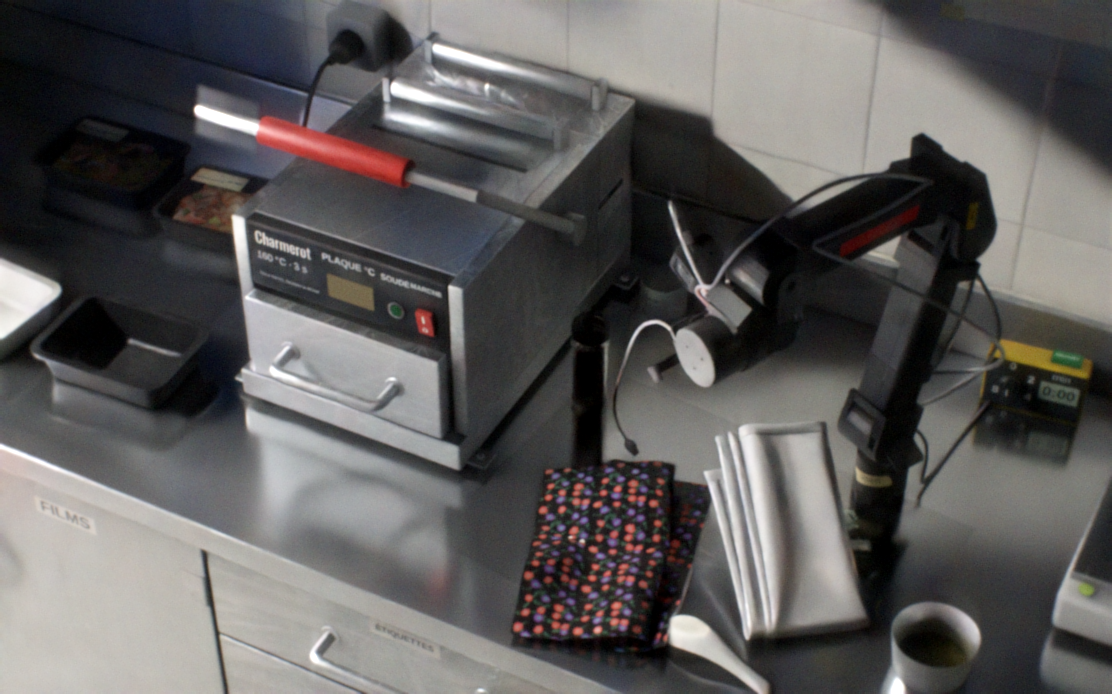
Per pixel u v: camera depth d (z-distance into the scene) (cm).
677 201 246.3
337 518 216.2
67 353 237.1
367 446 225.4
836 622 201.4
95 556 233.1
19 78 288.2
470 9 245.7
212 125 278.3
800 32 224.4
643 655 200.6
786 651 201.0
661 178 246.9
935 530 214.7
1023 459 223.6
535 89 236.6
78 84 286.9
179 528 217.5
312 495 219.1
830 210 187.2
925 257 198.3
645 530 211.7
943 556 211.6
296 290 218.5
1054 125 215.6
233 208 257.9
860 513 216.8
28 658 256.2
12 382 234.3
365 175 200.7
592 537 212.3
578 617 202.8
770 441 208.6
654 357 237.9
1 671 262.0
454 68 240.4
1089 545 200.3
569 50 242.0
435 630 205.5
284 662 226.9
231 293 247.9
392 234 213.4
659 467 218.3
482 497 218.8
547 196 219.2
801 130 232.3
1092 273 224.5
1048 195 221.3
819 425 209.9
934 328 203.6
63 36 283.0
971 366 236.5
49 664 254.4
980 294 231.9
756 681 196.5
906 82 221.5
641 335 241.2
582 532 213.0
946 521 215.8
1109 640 199.0
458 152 225.9
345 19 251.1
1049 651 201.0
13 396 232.3
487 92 236.1
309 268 215.2
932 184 188.8
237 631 227.7
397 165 198.4
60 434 227.1
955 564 210.6
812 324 242.9
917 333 202.3
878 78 223.0
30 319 236.4
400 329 213.9
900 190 189.0
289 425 228.3
